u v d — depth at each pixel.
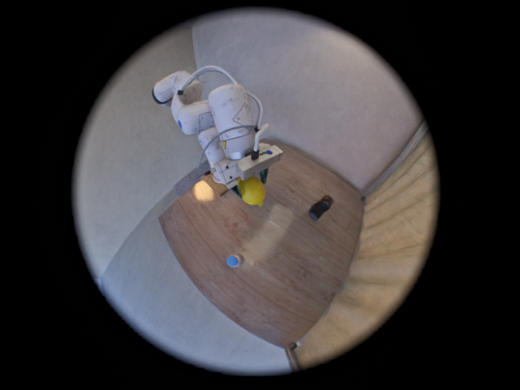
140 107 0.536
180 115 0.140
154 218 1.374
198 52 0.452
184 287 0.833
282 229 0.462
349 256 0.346
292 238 0.436
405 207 0.147
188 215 0.494
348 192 0.573
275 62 0.383
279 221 0.485
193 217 0.489
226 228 0.465
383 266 0.133
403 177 0.180
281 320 0.214
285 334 0.162
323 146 0.676
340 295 0.229
